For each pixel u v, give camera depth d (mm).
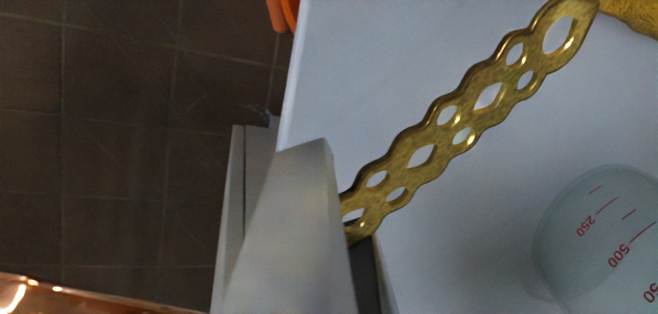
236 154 712
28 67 715
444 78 219
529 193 275
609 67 260
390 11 195
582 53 248
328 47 190
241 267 71
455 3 206
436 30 207
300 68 189
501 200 268
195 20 790
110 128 802
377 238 118
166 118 835
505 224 277
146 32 766
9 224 793
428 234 255
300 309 61
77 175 810
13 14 678
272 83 889
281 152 98
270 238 75
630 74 270
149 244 916
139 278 936
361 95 205
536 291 317
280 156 97
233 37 827
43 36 707
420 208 245
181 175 888
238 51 840
